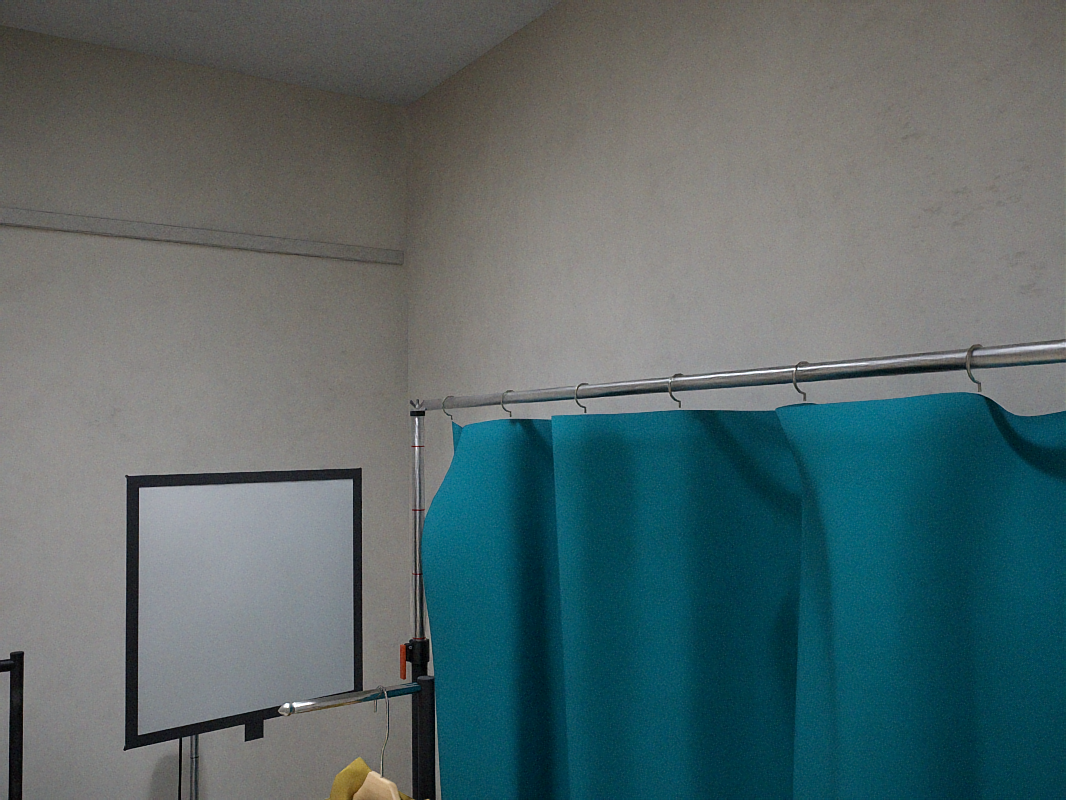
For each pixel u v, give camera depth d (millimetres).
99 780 2304
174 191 2463
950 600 1075
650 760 1496
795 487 1464
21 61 2280
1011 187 1282
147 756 2366
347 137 2736
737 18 1711
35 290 2274
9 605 2215
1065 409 1218
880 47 1458
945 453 1069
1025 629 1055
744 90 1694
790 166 1603
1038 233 1250
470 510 1931
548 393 1785
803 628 1264
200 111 2509
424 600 2239
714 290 1750
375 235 2771
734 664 1475
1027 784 1054
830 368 1242
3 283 2238
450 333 2595
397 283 2803
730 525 1488
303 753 2584
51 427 2280
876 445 1084
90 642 2306
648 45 1916
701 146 1784
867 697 1071
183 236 2449
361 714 2681
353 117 2750
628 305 1957
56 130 2315
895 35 1436
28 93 2285
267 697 1922
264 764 2525
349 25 2287
